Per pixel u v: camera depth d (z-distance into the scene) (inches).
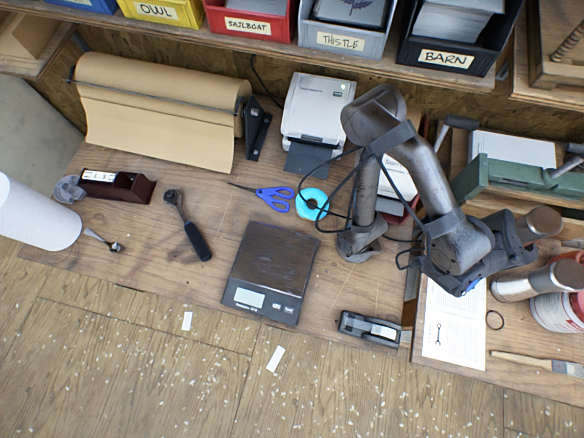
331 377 58.75
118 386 58.81
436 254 17.16
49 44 33.14
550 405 56.53
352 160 36.52
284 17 19.50
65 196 35.03
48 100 55.98
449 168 33.32
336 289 31.26
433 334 28.12
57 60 44.60
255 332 61.82
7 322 63.30
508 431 55.23
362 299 30.87
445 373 58.67
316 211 33.02
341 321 28.42
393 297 30.89
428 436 55.16
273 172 36.13
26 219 27.55
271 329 61.97
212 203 34.86
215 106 31.17
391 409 56.73
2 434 56.36
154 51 38.19
